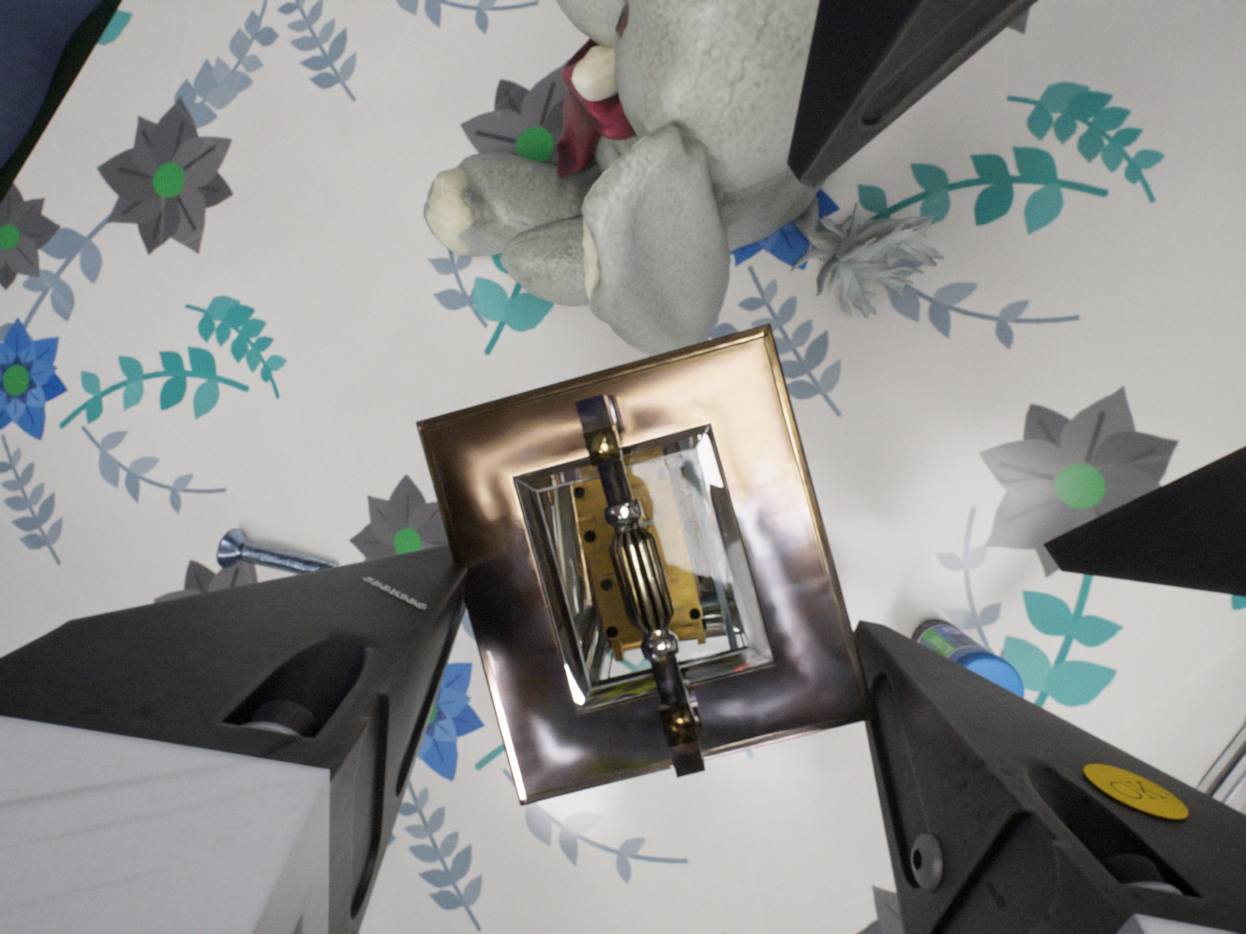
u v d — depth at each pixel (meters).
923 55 0.108
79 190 0.496
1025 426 0.383
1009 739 0.091
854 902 0.388
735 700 0.110
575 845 0.415
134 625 0.075
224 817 0.053
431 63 0.454
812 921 0.391
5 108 0.488
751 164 0.263
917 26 0.101
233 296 0.471
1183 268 0.374
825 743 0.394
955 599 0.386
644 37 0.245
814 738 0.395
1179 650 0.366
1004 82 0.393
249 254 0.471
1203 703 0.363
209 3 0.484
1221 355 0.369
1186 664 0.365
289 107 0.470
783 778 0.397
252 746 0.060
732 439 0.109
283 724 0.064
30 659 0.066
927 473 0.391
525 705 0.111
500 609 0.111
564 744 0.111
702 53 0.236
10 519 0.493
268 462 0.461
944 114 0.398
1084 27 0.388
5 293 0.502
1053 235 0.385
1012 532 0.382
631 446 0.110
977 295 0.391
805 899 0.392
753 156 0.260
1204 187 0.374
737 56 0.236
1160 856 0.072
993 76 0.395
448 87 0.451
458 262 0.445
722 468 0.109
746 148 0.256
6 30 0.471
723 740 0.110
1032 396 0.384
